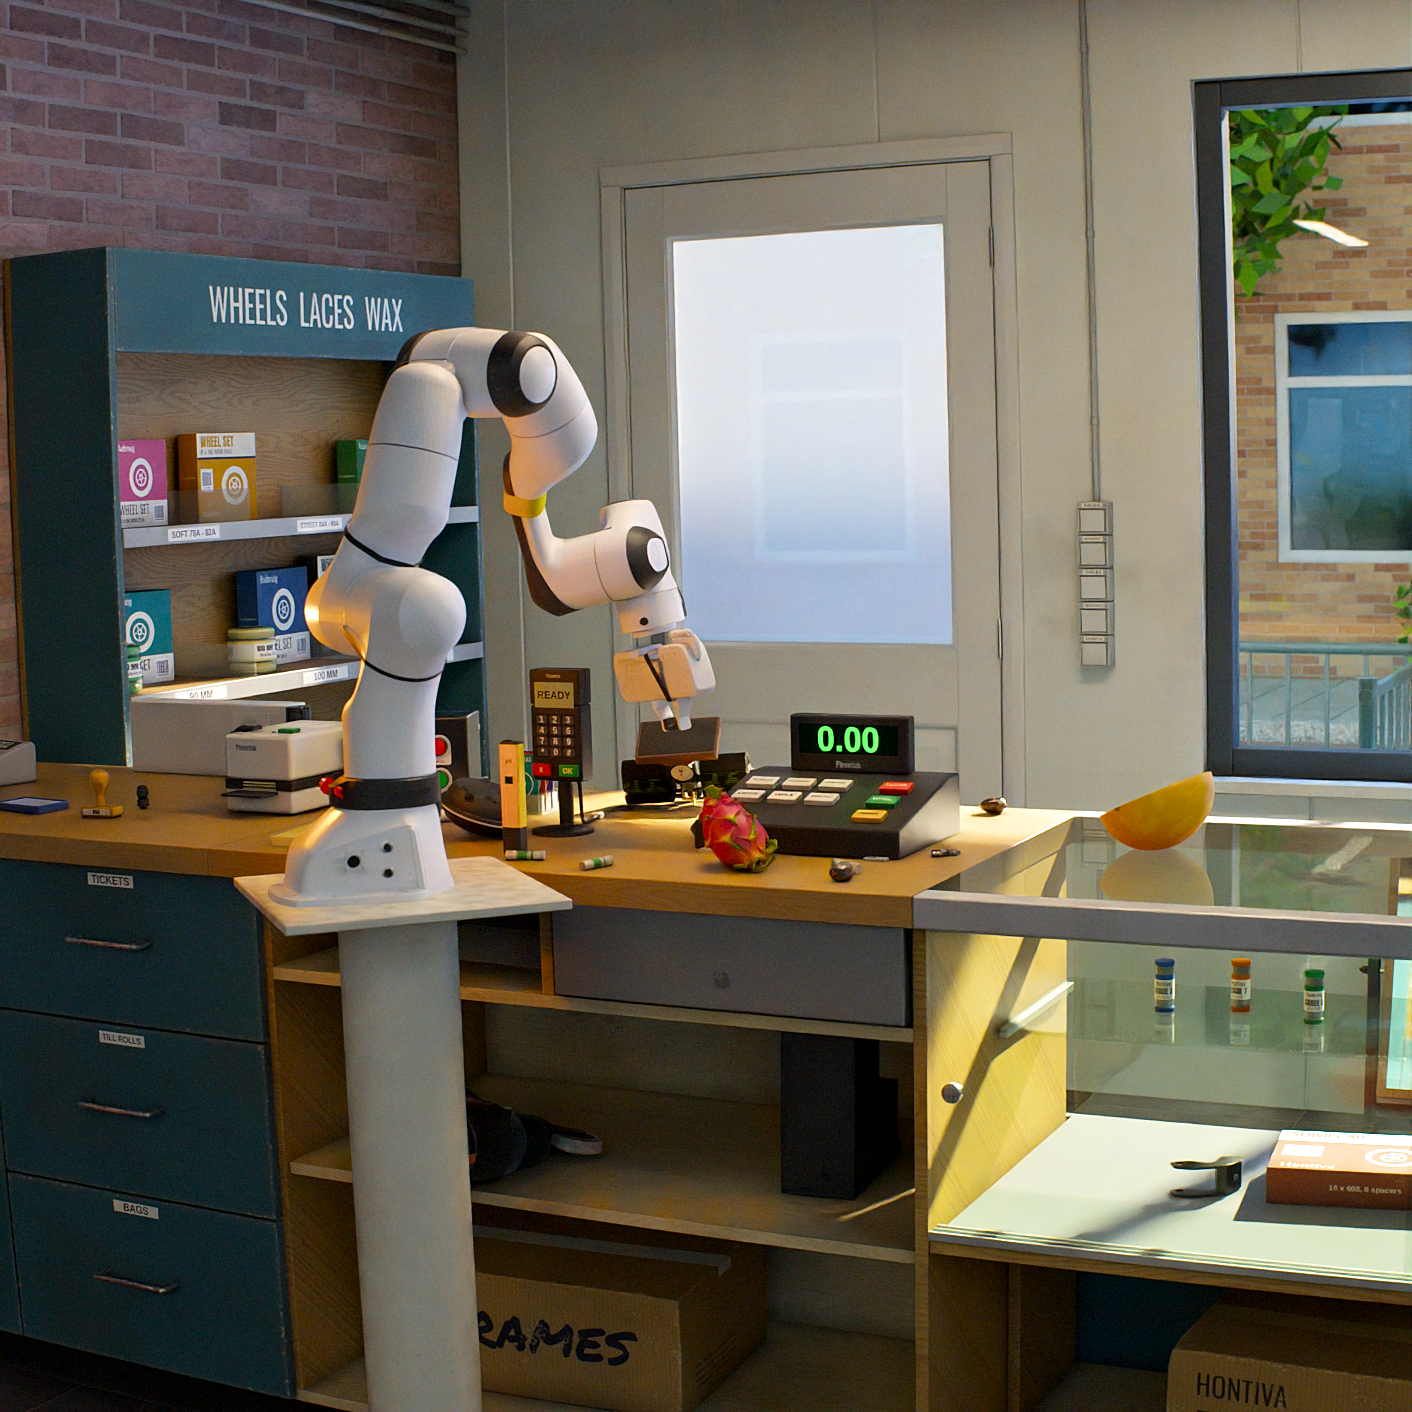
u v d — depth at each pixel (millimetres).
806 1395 3273
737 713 5558
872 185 5249
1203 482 5007
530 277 5680
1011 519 5174
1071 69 5000
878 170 5238
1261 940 2546
